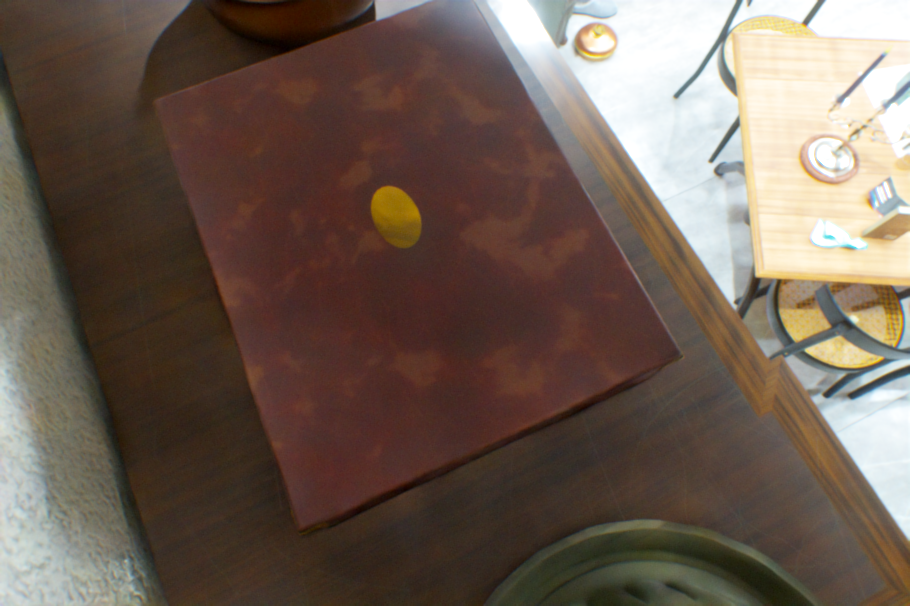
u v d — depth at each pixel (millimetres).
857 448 2252
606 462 452
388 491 362
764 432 457
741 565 414
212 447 459
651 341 388
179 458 457
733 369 473
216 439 461
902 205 1734
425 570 429
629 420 462
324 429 373
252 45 583
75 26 594
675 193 2610
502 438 371
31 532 357
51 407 433
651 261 504
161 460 457
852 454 2245
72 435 442
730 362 475
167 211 526
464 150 436
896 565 426
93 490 436
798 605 404
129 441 462
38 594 340
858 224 1723
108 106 562
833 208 1740
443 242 413
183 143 442
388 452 368
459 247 412
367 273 406
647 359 384
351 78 458
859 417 2289
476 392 379
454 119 445
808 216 1734
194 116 449
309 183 429
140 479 453
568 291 400
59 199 531
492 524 439
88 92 568
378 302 399
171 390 474
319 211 422
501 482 448
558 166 431
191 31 590
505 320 394
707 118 2731
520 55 575
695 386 469
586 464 452
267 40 541
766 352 2376
